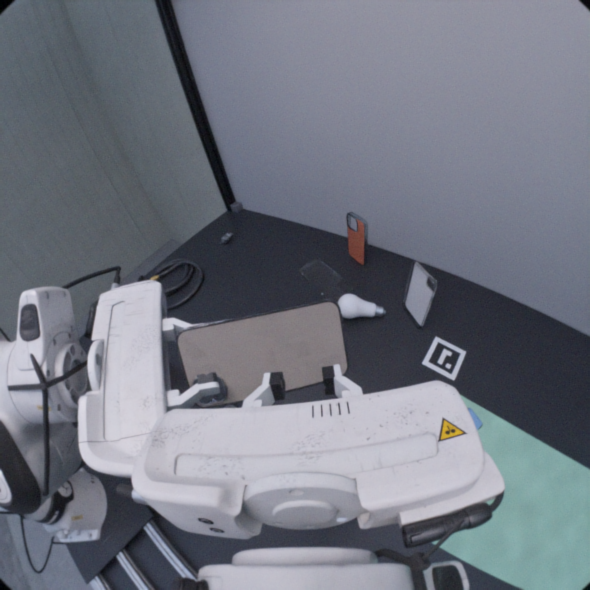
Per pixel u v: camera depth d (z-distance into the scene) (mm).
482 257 553
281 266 788
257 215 1026
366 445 116
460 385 456
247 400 170
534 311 516
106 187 1769
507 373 442
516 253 477
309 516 97
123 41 794
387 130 494
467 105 346
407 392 142
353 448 116
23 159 1092
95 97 1318
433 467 93
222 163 941
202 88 693
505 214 442
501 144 353
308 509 93
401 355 532
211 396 543
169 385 214
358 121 519
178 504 88
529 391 401
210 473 112
